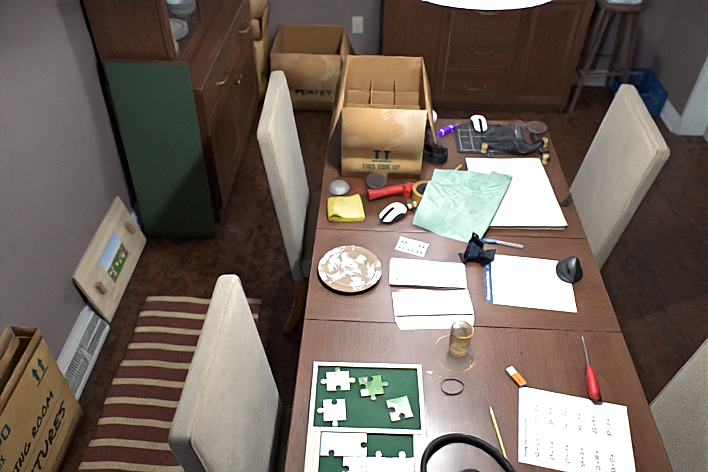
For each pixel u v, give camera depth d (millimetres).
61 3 2339
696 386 1545
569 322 1767
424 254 1975
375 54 4348
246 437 1479
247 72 3633
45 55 2239
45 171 2269
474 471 1384
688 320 2748
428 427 1507
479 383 1605
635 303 2821
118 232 2857
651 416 1538
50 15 2263
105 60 2581
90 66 2599
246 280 2900
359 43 4297
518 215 2101
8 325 2069
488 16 3649
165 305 2762
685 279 2942
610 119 2266
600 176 2282
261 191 3420
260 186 3455
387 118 2092
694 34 3749
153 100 2664
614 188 2141
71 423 2243
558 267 1925
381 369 1628
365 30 4229
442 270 1907
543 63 3841
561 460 1445
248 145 3766
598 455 1456
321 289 1853
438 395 1576
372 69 2422
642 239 3156
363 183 2257
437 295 1831
